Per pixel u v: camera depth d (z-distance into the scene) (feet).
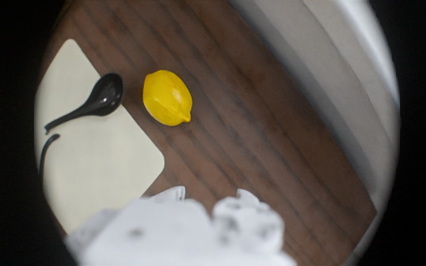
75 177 0.722
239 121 0.782
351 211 0.827
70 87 0.720
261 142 0.790
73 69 0.721
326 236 0.816
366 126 0.616
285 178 0.798
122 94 0.650
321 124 0.811
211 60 0.773
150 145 0.748
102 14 0.736
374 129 0.584
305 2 0.370
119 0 0.742
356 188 0.829
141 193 0.745
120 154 0.738
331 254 0.820
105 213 0.181
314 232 0.811
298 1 0.517
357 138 0.714
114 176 0.736
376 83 0.341
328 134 0.814
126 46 0.745
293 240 0.802
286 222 0.799
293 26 0.614
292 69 0.900
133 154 0.743
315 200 0.810
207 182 0.772
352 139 0.839
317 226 0.812
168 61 0.759
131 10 0.746
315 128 0.809
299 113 0.803
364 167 0.889
